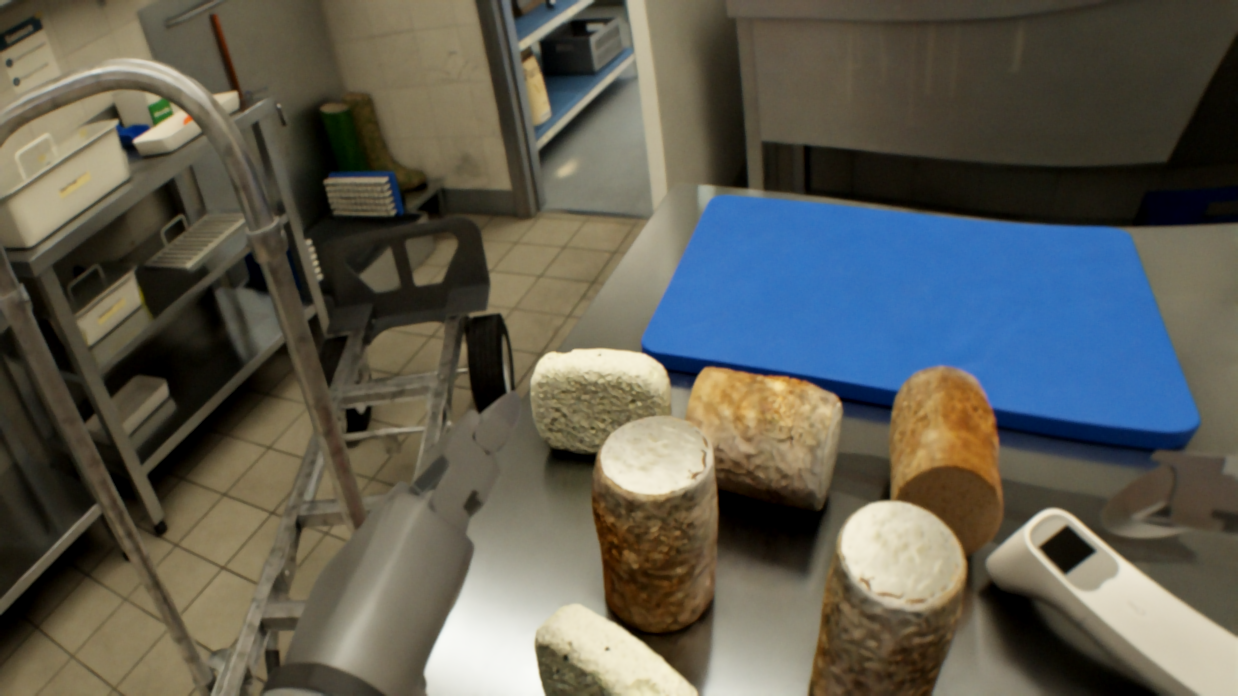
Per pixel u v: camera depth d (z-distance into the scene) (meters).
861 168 2.051
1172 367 0.407
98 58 2.366
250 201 0.833
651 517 0.391
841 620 0.322
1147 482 0.255
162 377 2.486
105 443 2.283
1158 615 0.289
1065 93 1.156
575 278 2.577
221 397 2.314
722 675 0.400
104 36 2.363
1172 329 0.447
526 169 2.912
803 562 0.432
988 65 1.210
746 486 0.456
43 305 2.408
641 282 0.707
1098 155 1.170
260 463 2.348
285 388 2.615
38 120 2.260
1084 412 0.405
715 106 1.876
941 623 0.287
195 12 2.504
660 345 0.604
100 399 1.999
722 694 0.392
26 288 2.352
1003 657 0.335
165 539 2.220
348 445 2.279
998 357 0.466
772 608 0.418
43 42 2.207
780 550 0.445
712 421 0.459
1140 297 0.459
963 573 0.287
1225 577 0.323
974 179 1.821
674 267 0.709
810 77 1.473
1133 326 0.442
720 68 1.886
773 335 0.568
